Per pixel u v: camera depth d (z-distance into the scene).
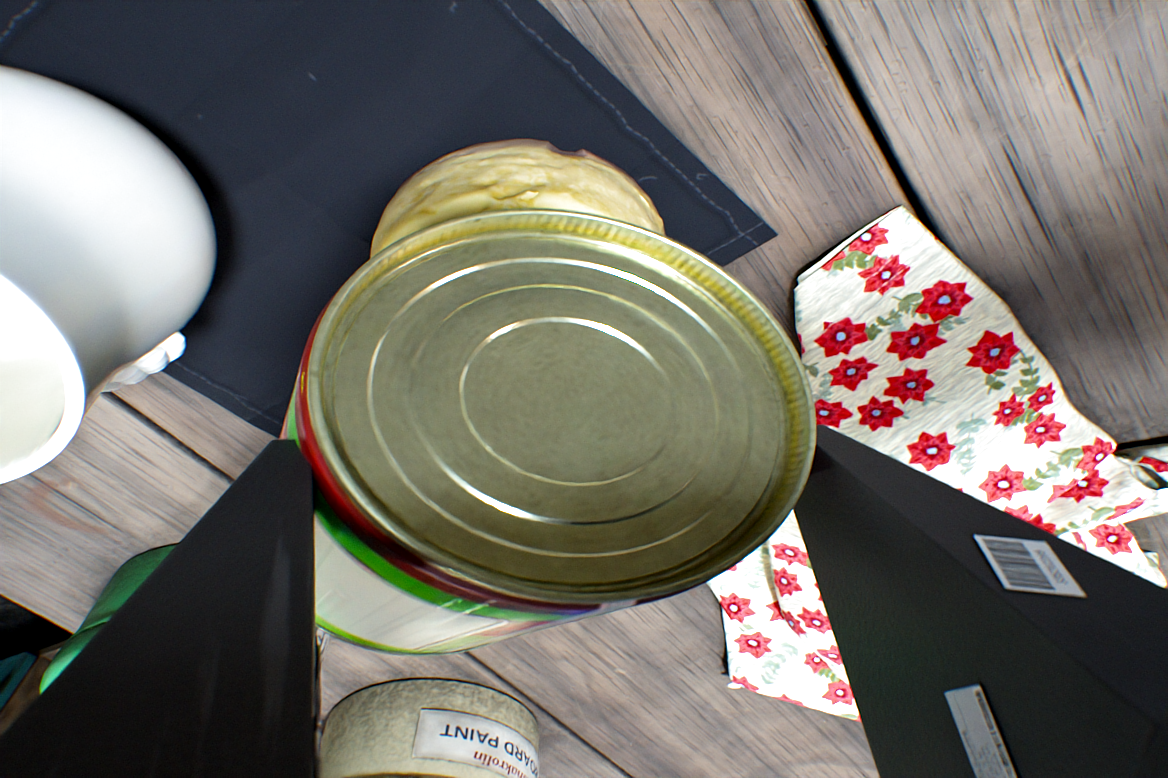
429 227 0.144
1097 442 0.326
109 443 0.350
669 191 0.281
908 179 0.281
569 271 0.155
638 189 0.275
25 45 0.257
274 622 0.098
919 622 0.128
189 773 0.079
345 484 0.125
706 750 0.485
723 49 0.255
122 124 0.231
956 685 0.121
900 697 0.133
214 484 0.363
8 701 1.455
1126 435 0.344
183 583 0.104
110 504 0.371
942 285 0.298
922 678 0.128
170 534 0.382
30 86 0.221
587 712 0.464
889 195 0.283
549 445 0.142
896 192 0.282
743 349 0.158
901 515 0.130
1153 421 0.339
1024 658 0.109
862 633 0.141
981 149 0.273
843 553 0.145
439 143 0.272
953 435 0.315
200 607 0.100
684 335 0.156
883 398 0.318
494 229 0.152
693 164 0.275
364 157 0.275
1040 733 0.108
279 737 0.083
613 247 0.160
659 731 0.474
